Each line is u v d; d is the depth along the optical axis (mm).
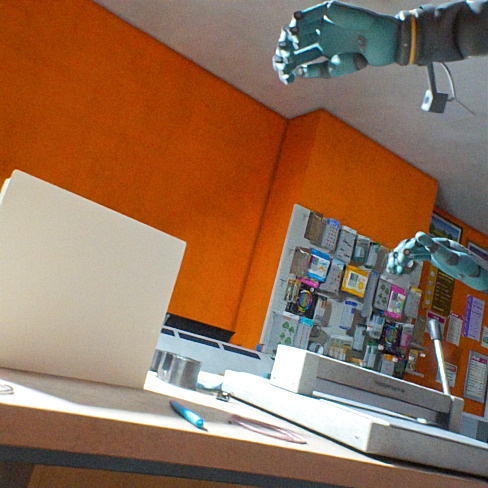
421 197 4534
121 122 3463
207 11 3169
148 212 3548
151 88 3591
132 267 807
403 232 4391
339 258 3739
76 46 3319
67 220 731
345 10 618
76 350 749
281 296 3616
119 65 3470
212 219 3827
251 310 3785
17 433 484
